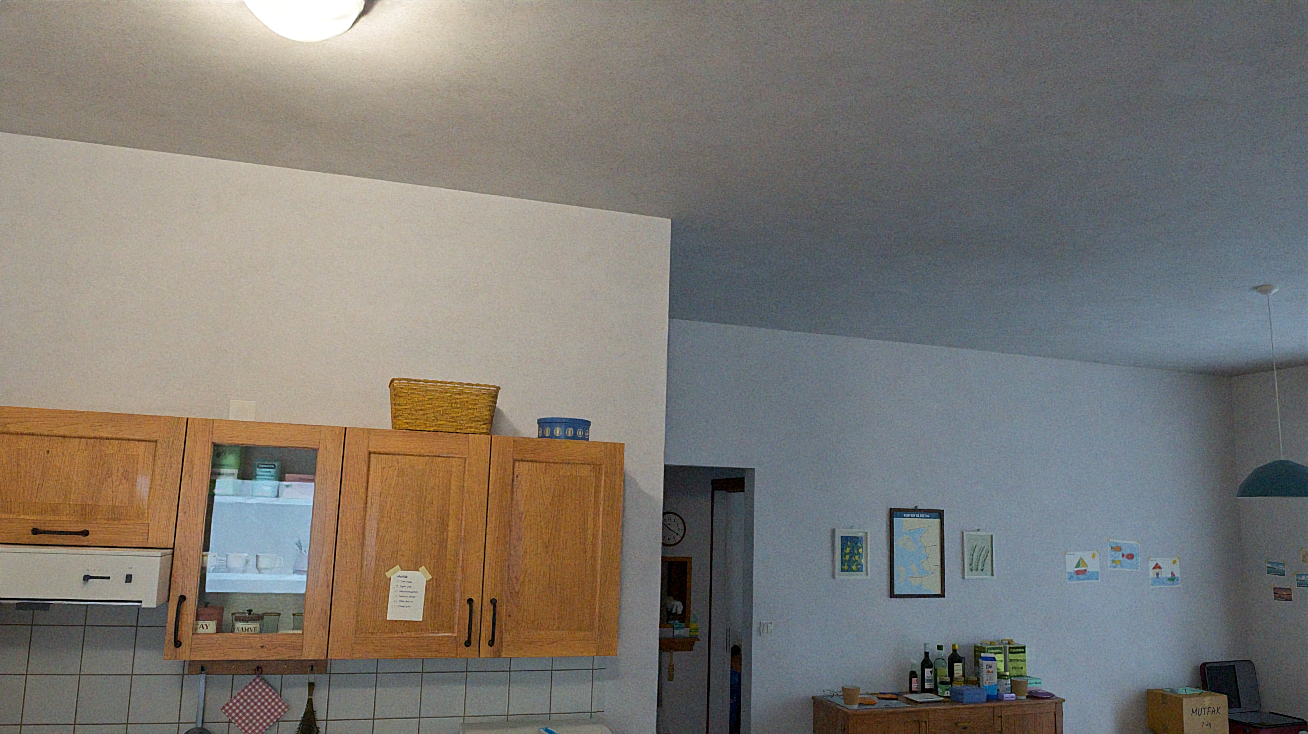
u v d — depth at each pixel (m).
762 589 5.130
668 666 5.984
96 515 2.397
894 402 5.593
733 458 5.194
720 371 5.251
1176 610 6.069
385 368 3.013
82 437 2.412
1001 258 3.788
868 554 5.360
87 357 2.731
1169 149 2.615
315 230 3.007
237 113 2.584
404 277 3.078
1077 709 5.690
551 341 3.209
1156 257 3.685
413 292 3.081
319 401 2.931
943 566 5.511
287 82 2.384
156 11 2.035
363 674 2.841
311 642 2.514
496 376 3.128
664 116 2.534
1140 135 2.529
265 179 2.980
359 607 2.576
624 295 3.323
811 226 3.460
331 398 2.944
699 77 2.297
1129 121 2.444
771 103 2.430
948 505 5.607
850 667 5.230
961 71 2.212
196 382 2.821
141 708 2.629
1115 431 6.125
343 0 1.876
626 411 3.258
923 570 5.475
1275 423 6.178
